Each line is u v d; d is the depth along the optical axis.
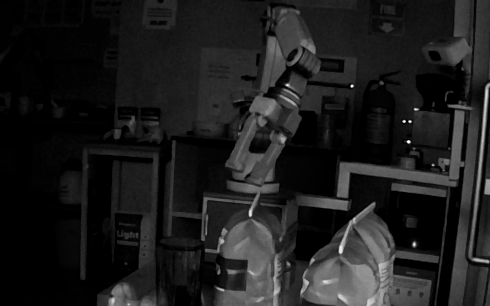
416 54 3.850
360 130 4.054
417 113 3.163
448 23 3.750
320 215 3.922
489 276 1.443
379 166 1.674
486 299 1.457
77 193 5.241
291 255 1.835
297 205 1.803
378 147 3.888
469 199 2.414
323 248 1.072
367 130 3.898
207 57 4.155
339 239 1.100
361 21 3.882
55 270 4.468
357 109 4.026
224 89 4.180
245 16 4.051
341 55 3.967
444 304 3.182
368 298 0.991
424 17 3.779
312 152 4.141
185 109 4.298
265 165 1.273
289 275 1.745
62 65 5.535
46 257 4.763
